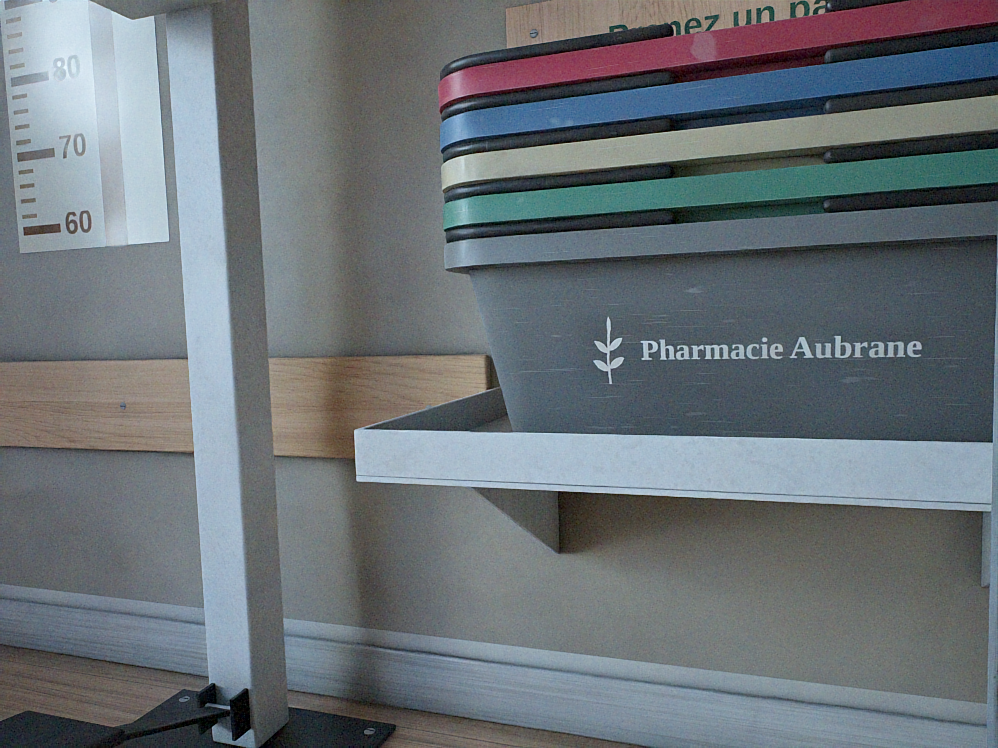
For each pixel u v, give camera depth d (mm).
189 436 939
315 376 870
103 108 958
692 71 430
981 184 380
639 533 775
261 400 799
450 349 828
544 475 436
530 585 820
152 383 951
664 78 426
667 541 766
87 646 1039
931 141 386
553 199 452
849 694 721
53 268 1010
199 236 757
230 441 767
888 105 392
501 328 497
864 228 398
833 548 714
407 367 830
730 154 417
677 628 770
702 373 460
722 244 423
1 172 1026
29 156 1006
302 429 883
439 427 595
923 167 387
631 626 786
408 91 818
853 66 394
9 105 1010
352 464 882
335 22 839
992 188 379
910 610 696
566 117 445
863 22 390
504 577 830
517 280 482
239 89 767
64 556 1050
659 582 772
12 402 1036
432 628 865
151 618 999
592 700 799
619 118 435
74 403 998
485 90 460
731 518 743
